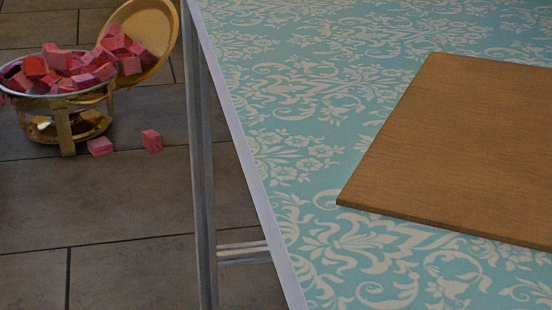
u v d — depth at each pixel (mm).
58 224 1578
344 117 417
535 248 308
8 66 1871
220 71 481
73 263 1460
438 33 540
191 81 973
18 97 1728
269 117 416
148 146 1855
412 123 400
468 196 338
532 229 315
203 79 974
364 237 315
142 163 1809
